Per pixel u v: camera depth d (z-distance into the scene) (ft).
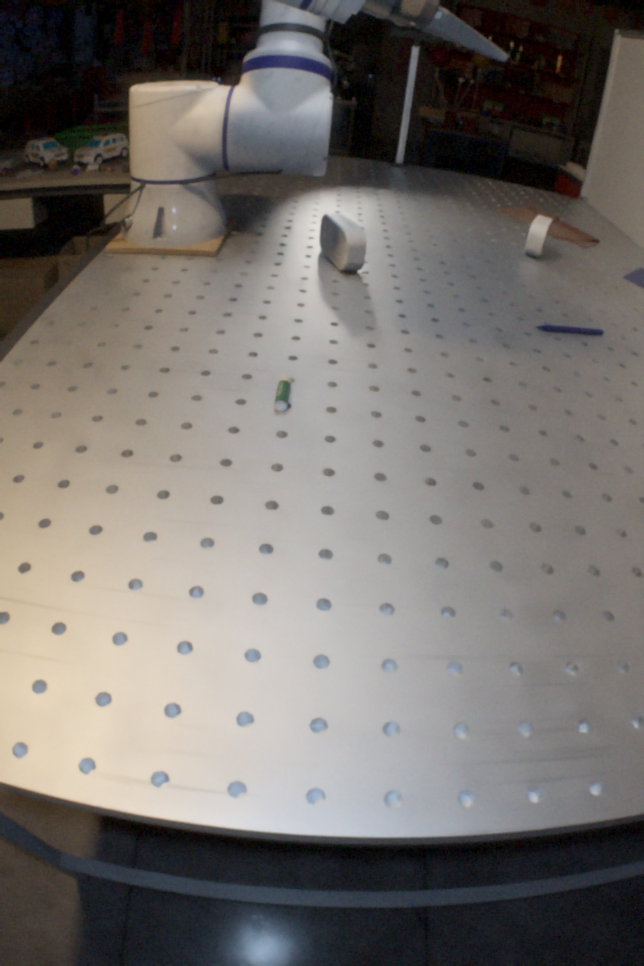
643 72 4.068
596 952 2.645
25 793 1.034
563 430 2.136
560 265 3.680
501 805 1.069
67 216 12.297
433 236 3.755
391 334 2.564
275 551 1.568
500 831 1.022
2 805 3.205
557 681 1.315
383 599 1.478
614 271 3.814
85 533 1.542
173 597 1.419
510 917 2.946
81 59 24.167
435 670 1.327
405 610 1.457
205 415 1.992
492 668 1.339
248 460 1.836
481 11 13.738
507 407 2.212
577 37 13.732
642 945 2.615
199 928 2.811
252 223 3.608
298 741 1.165
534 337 2.723
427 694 1.276
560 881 2.597
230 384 2.148
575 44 14.457
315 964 2.690
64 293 2.661
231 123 2.669
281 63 2.550
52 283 7.615
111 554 1.499
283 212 3.849
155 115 2.614
